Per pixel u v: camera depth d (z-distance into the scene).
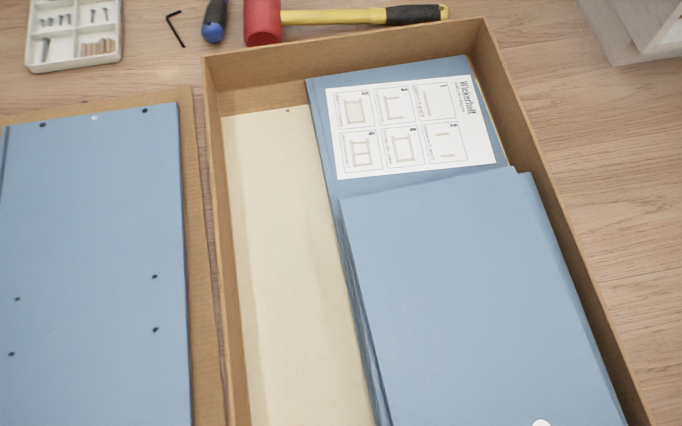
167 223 0.636
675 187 0.676
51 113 0.729
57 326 0.581
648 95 0.742
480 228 0.574
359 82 0.725
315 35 0.796
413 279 0.549
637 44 0.700
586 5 0.799
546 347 0.517
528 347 0.517
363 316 0.548
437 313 0.533
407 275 0.551
